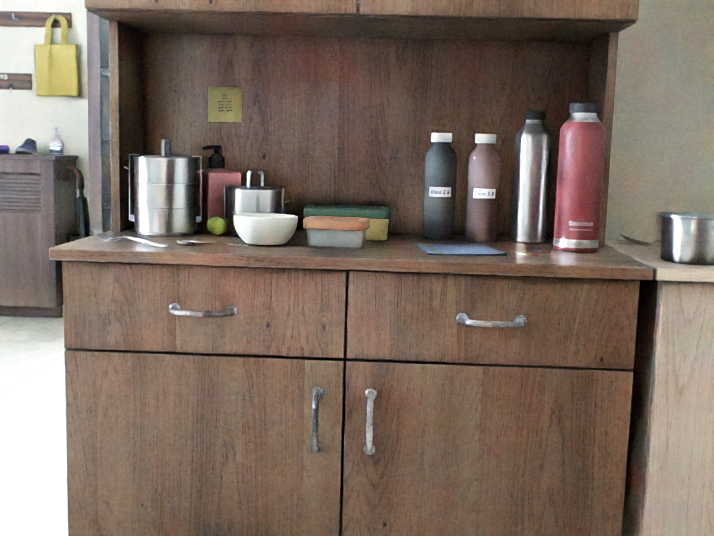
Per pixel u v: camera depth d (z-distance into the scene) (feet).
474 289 4.928
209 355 5.057
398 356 4.999
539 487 5.070
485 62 6.166
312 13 5.179
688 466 5.016
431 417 5.040
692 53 6.133
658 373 4.949
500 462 5.059
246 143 6.314
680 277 4.821
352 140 6.279
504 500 5.089
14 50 17.239
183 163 5.693
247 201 5.733
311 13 5.179
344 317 4.982
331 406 5.056
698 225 4.927
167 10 5.217
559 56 6.139
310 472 5.116
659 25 6.117
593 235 5.441
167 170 5.645
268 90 6.255
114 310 5.032
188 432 5.113
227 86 6.264
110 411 5.116
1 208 16.548
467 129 6.234
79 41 17.162
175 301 5.009
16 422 10.666
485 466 5.066
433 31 5.763
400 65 6.193
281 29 5.876
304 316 4.990
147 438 5.129
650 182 6.267
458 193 6.299
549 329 4.941
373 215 5.755
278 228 5.276
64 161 16.874
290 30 5.915
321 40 6.192
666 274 4.822
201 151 6.335
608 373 4.961
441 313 4.954
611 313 4.914
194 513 5.180
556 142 6.221
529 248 5.601
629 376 4.958
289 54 6.215
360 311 4.972
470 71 6.178
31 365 13.356
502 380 4.992
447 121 6.232
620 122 6.218
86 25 17.114
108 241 5.334
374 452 5.083
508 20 5.196
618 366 4.953
